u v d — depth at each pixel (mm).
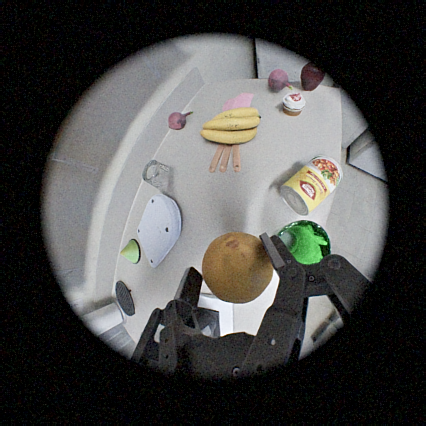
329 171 129
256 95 286
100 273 337
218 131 234
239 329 193
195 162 320
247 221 239
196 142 335
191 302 76
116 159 298
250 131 236
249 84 307
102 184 287
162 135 393
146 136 339
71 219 221
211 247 92
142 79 223
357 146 584
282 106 246
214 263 79
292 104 198
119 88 191
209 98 366
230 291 70
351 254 647
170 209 244
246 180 255
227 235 90
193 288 88
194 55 286
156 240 272
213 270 78
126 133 286
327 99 192
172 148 375
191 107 394
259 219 231
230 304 203
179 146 362
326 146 190
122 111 238
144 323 301
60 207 185
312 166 148
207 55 324
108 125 226
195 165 318
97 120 193
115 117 231
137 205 396
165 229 244
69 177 189
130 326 331
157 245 270
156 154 408
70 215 216
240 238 84
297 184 151
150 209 288
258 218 232
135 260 338
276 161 235
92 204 275
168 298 278
